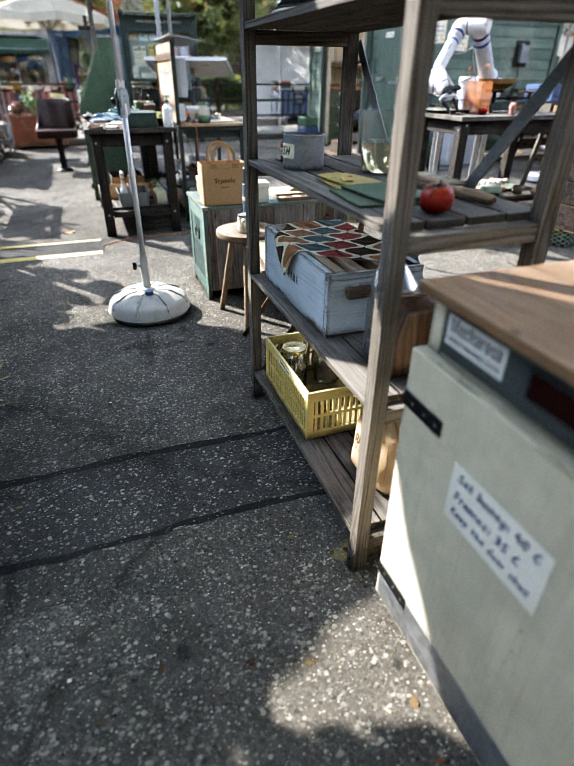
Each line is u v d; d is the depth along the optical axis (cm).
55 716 99.2
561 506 59.1
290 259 140.0
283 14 110.8
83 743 95.2
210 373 213.8
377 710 100.5
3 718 98.9
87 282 306.6
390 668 107.6
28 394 199.0
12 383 206.0
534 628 67.1
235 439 175.0
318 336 131.0
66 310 270.1
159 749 94.5
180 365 219.5
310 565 130.2
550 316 66.5
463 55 667.2
